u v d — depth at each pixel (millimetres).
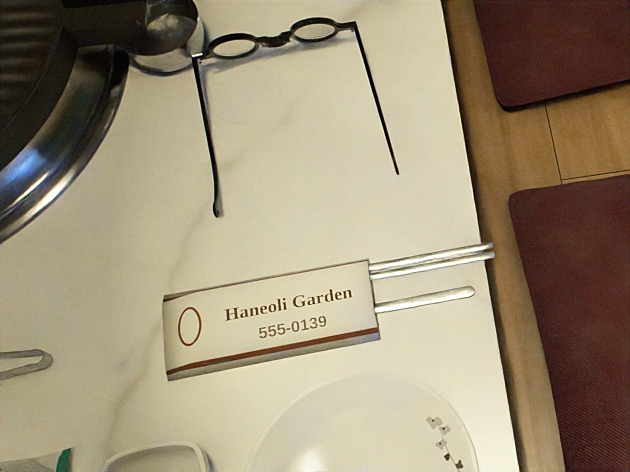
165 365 574
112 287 597
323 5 701
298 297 588
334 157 648
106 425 561
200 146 644
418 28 698
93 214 617
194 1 694
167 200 625
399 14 702
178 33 679
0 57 614
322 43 686
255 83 668
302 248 617
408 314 604
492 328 604
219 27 686
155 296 596
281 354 583
